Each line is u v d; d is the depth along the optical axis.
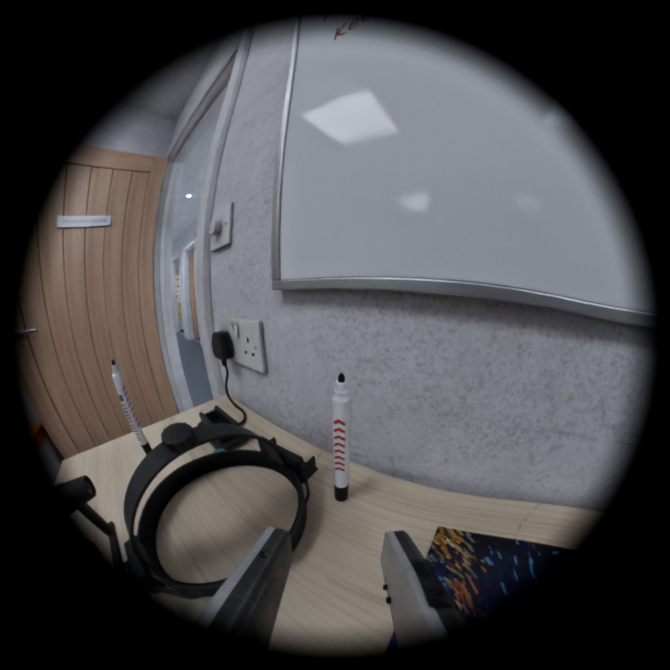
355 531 0.147
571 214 0.072
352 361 0.240
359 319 0.224
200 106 0.413
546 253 0.098
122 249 0.668
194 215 2.787
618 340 0.068
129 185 0.564
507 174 0.096
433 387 0.193
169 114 0.575
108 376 0.675
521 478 0.138
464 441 0.180
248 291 0.323
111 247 0.601
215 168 0.324
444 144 0.117
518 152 0.081
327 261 0.217
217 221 0.321
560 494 0.102
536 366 0.128
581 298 0.084
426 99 0.102
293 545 0.121
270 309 0.300
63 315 0.422
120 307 0.729
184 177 1.499
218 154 0.313
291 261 0.244
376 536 0.138
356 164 0.170
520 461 0.140
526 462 0.135
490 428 0.162
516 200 0.101
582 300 0.084
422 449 0.211
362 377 0.237
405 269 0.174
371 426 0.244
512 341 0.141
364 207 0.180
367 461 0.260
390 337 0.209
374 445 0.248
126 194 0.570
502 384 0.151
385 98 0.122
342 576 0.095
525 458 0.136
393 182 0.157
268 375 0.337
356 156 0.167
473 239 0.135
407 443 0.220
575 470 0.094
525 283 0.117
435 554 0.103
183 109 0.574
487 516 0.126
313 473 0.231
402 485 0.205
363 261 0.195
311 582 0.088
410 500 0.180
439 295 0.174
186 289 3.771
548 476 0.115
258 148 0.254
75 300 0.473
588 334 0.089
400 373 0.210
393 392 0.219
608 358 0.076
